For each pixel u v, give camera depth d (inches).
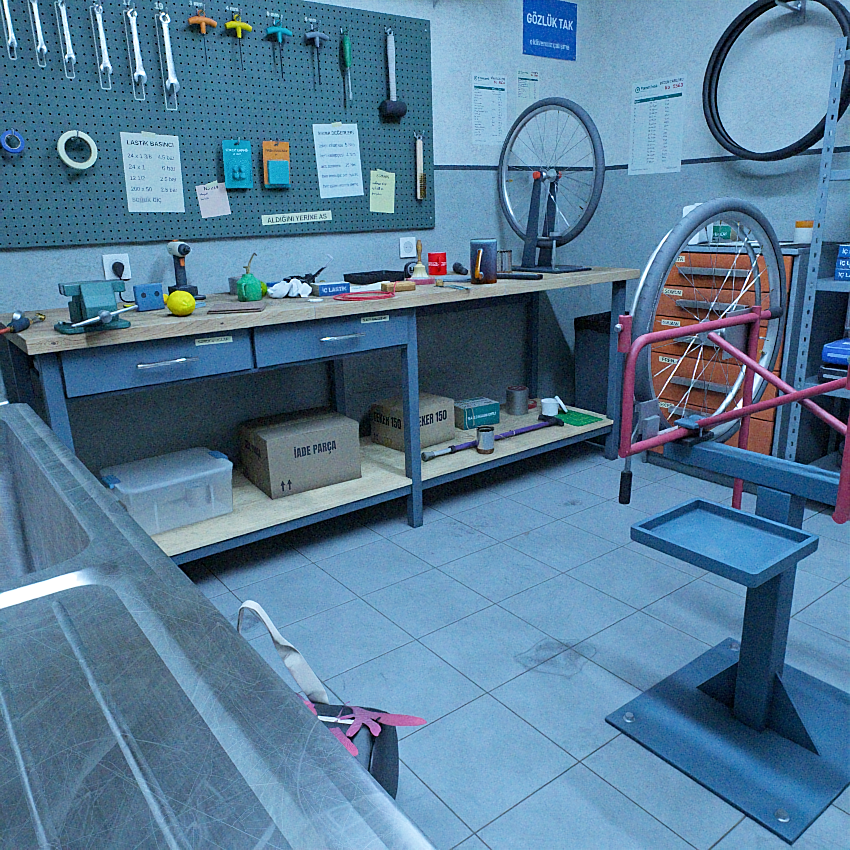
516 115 132.37
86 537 24.63
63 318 83.41
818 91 111.66
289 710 15.09
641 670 73.07
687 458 63.90
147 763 14.18
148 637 18.42
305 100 106.70
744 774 58.79
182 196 99.05
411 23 114.49
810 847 52.57
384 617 84.06
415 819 56.06
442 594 88.68
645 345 56.98
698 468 123.01
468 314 135.69
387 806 12.58
